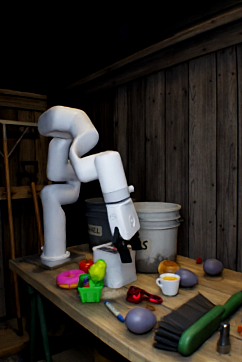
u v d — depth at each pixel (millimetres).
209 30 1161
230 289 911
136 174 1578
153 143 1468
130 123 1600
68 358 1321
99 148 1848
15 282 1999
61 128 987
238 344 607
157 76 1430
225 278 1005
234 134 1125
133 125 1581
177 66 1331
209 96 1205
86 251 1360
